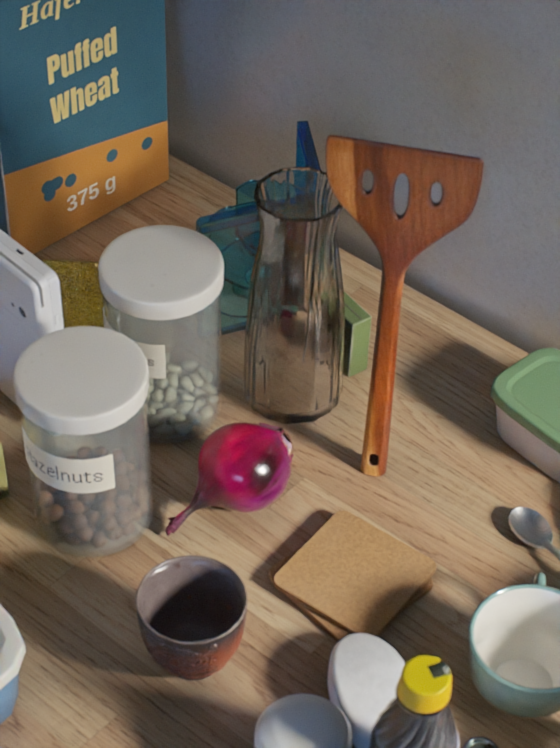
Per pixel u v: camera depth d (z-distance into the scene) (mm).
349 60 1251
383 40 1211
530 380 1175
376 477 1164
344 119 1294
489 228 1245
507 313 1284
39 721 995
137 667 1029
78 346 1042
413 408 1220
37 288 1072
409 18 1179
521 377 1178
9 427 1193
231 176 1444
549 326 1258
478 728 999
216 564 1012
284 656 1040
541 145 1157
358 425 1204
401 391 1234
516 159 1183
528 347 1289
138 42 1302
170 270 1104
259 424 1131
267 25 1295
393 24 1194
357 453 1182
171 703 1009
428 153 960
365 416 1212
